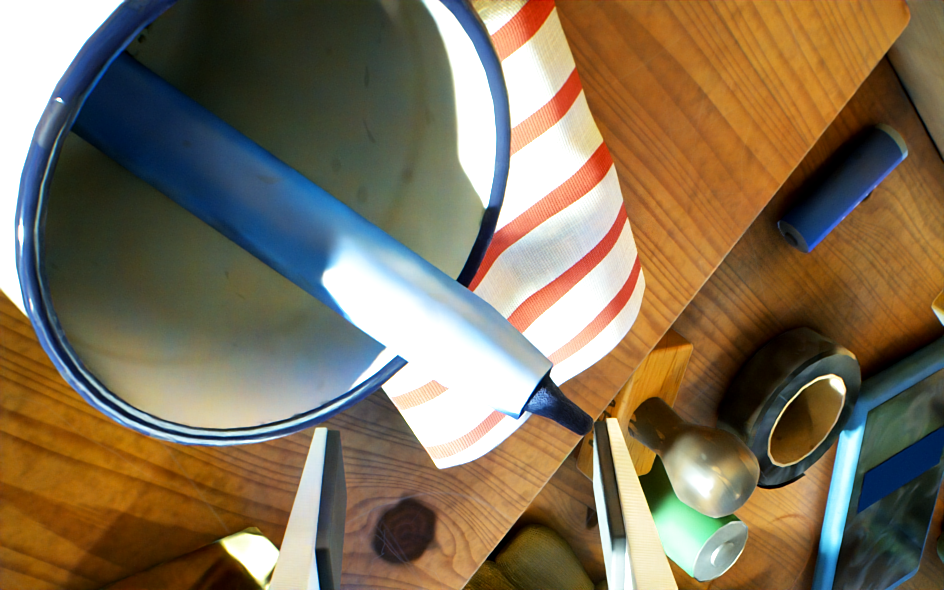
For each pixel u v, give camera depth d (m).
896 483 0.666
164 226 0.251
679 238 0.387
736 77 0.365
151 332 0.230
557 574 0.542
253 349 0.232
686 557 0.519
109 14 0.173
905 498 0.682
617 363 0.401
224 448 0.328
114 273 0.241
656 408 0.496
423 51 0.219
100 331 0.223
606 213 0.332
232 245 0.247
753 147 0.385
